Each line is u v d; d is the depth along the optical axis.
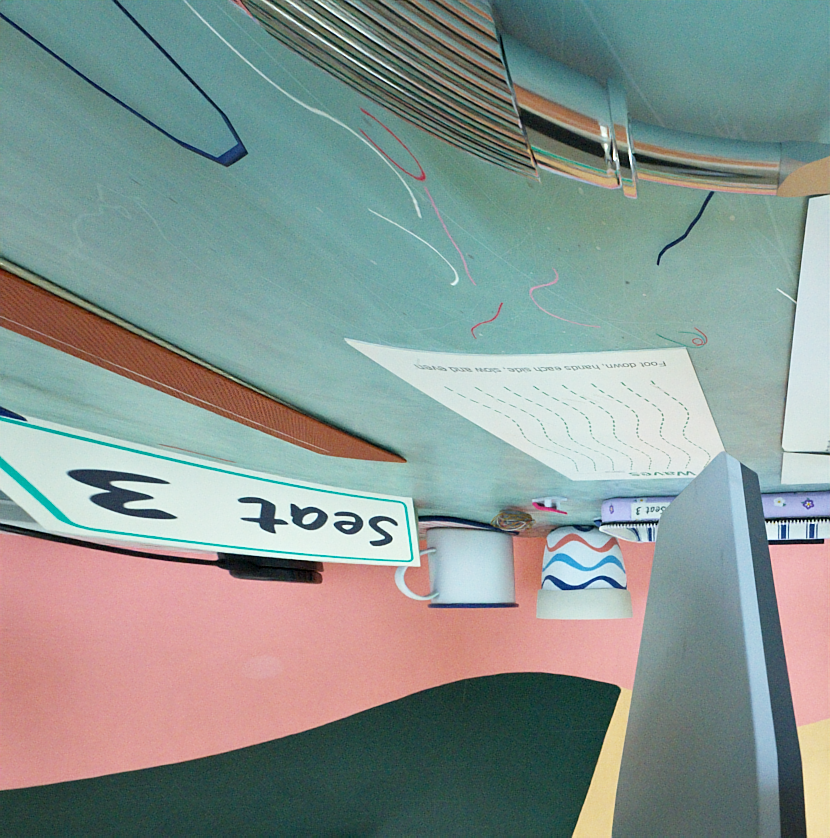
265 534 0.346
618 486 0.322
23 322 0.199
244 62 0.101
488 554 0.482
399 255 0.121
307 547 0.355
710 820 0.052
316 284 0.138
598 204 0.100
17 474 0.319
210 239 0.137
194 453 0.314
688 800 0.056
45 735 0.688
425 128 0.086
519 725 0.679
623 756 0.073
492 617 0.664
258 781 0.694
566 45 0.084
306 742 0.688
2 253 0.172
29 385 0.265
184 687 0.681
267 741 0.688
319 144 0.106
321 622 0.670
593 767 0.683
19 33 0.114
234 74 0.103
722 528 0.068
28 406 0.294
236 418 0.233
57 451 0.317
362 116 0.099
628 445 0.236
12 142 0.135
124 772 0.692
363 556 0.369
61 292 0.178
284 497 0.339
